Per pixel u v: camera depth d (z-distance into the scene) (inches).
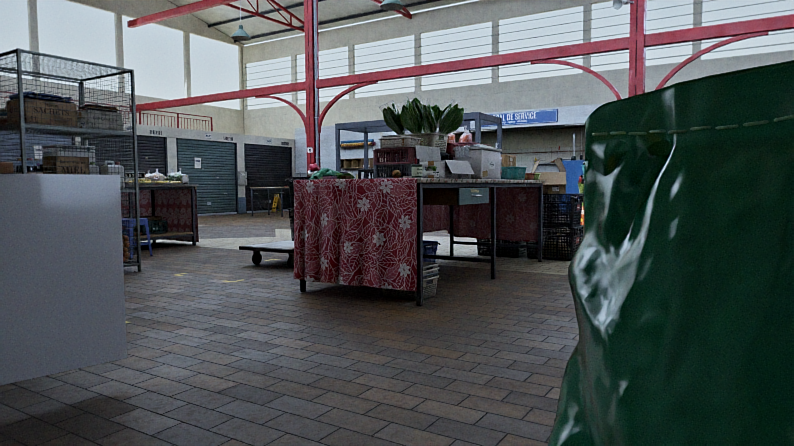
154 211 326.43
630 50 481.38
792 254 7.00
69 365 85.80
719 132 8.46
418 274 147.63
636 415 7.51
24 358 81.44
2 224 78.89
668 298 7.97
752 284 7.19
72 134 215.22
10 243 79.67
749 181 7.82
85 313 87.18
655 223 8.64
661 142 9.48
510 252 247.42
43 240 82.65
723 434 6.59
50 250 83.36
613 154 9.97
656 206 8.74
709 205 8.07
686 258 7.98
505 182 194.20
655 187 8.94
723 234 7.75
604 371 8.48
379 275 152.40
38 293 82.43
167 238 293.99
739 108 8.24
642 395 7.59
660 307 8.02
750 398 6.55
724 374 6.88
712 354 7.12
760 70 8.02
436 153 172.05
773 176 7.62
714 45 451.34
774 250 7.16
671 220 8.41
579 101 731.45
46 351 83.46
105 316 89.34
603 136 10.38
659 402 7.33
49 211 83.08
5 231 79.18
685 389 7.17
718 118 8.48
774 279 7.00
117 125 208.82
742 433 6.44
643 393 7.60
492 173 185.55
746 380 6.67
